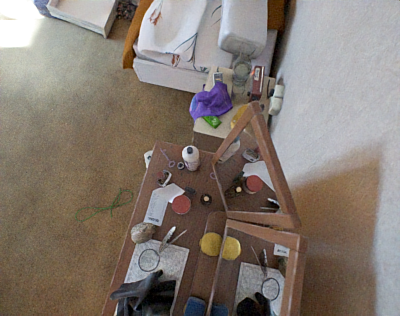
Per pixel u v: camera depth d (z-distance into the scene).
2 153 1.743
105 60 1.938
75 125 1.795
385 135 0.329
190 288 0.731
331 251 0.392
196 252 0.757
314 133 0.588
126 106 1.832
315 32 0.791
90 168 1.710
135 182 1.682
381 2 0.422
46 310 1.483
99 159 1.727
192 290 0.706
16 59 1.946
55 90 1.871
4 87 1.881
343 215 0.383
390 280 0.264
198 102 1.275
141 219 0.784
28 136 1.775
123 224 1.610
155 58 1.410
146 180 0.817
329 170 0.466
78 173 1.702
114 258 1.556
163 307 0.671
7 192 1.671
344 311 0.327
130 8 1.977
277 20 1.429
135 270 0.741
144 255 0.752
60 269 1.542
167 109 1.823
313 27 0.830
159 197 0.801
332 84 0.550
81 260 1.555
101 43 1.979
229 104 1.210
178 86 1.693
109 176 1.694
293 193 0.635
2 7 2.081
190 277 0.739
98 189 1.672
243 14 1.203
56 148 1.750
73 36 1.999
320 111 0.584
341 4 0.615
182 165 0.801
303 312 0.435
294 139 0.740
